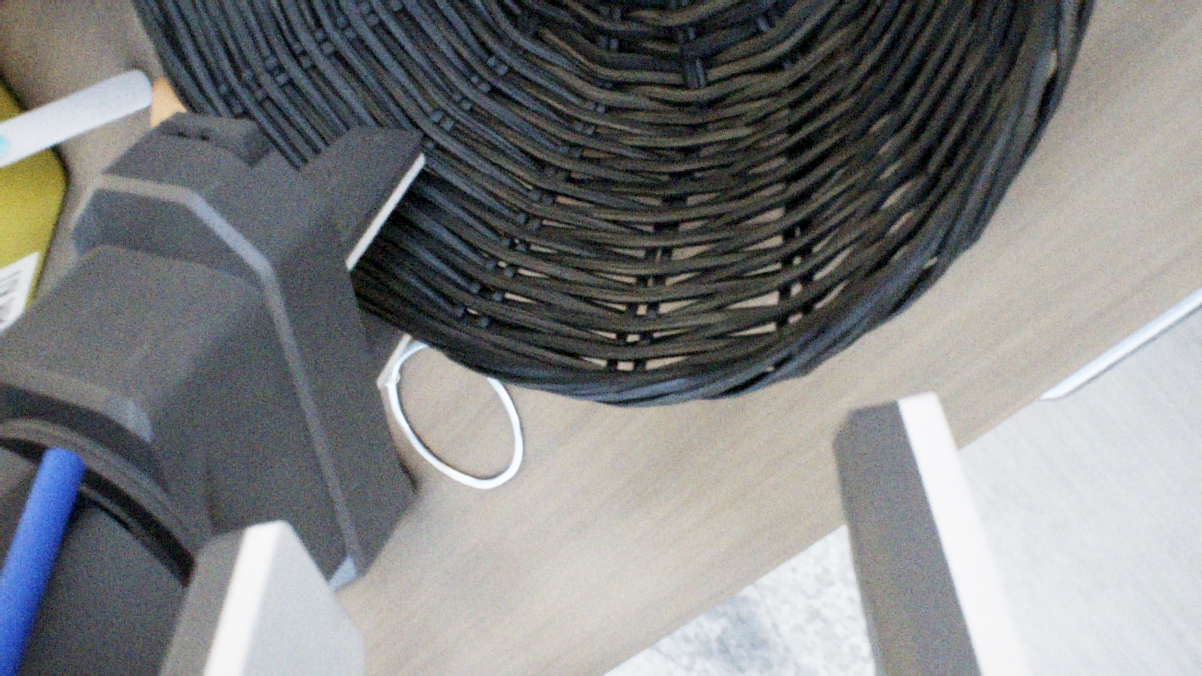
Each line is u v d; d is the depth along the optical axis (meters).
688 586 0.393
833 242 0.251
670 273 0.286
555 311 0.299
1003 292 0.289
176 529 0.222
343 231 0.282
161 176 0.236
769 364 0.250
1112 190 0.263
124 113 0.430
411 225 0.320
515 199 0.314
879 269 0.238
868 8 0.267
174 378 0.221
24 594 0.178
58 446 0.220
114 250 0.248
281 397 0.251
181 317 0.229
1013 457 1.321
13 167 0.472
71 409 0.218
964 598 0.083
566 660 0.447
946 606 0.083
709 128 0.314
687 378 0.265
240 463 0.241
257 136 0.243
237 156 0.241
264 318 0.241
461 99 0.329
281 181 0.245
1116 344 0.280
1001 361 0.297
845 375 0.325
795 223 0.264
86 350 0.224
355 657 0.117
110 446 0.221
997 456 1.332
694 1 0.295
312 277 0.250
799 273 0.256
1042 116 0.201
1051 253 0.278
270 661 0.098
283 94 0.322
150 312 0.231
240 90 0.319
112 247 0.249
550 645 0.448
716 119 0.301
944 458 0.094
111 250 0.248
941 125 0.228
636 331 0.283
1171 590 1.280
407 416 0.435
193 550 0.224
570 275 0.302
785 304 0.256
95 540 0.200
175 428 0.221
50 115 0.404
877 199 0.243
